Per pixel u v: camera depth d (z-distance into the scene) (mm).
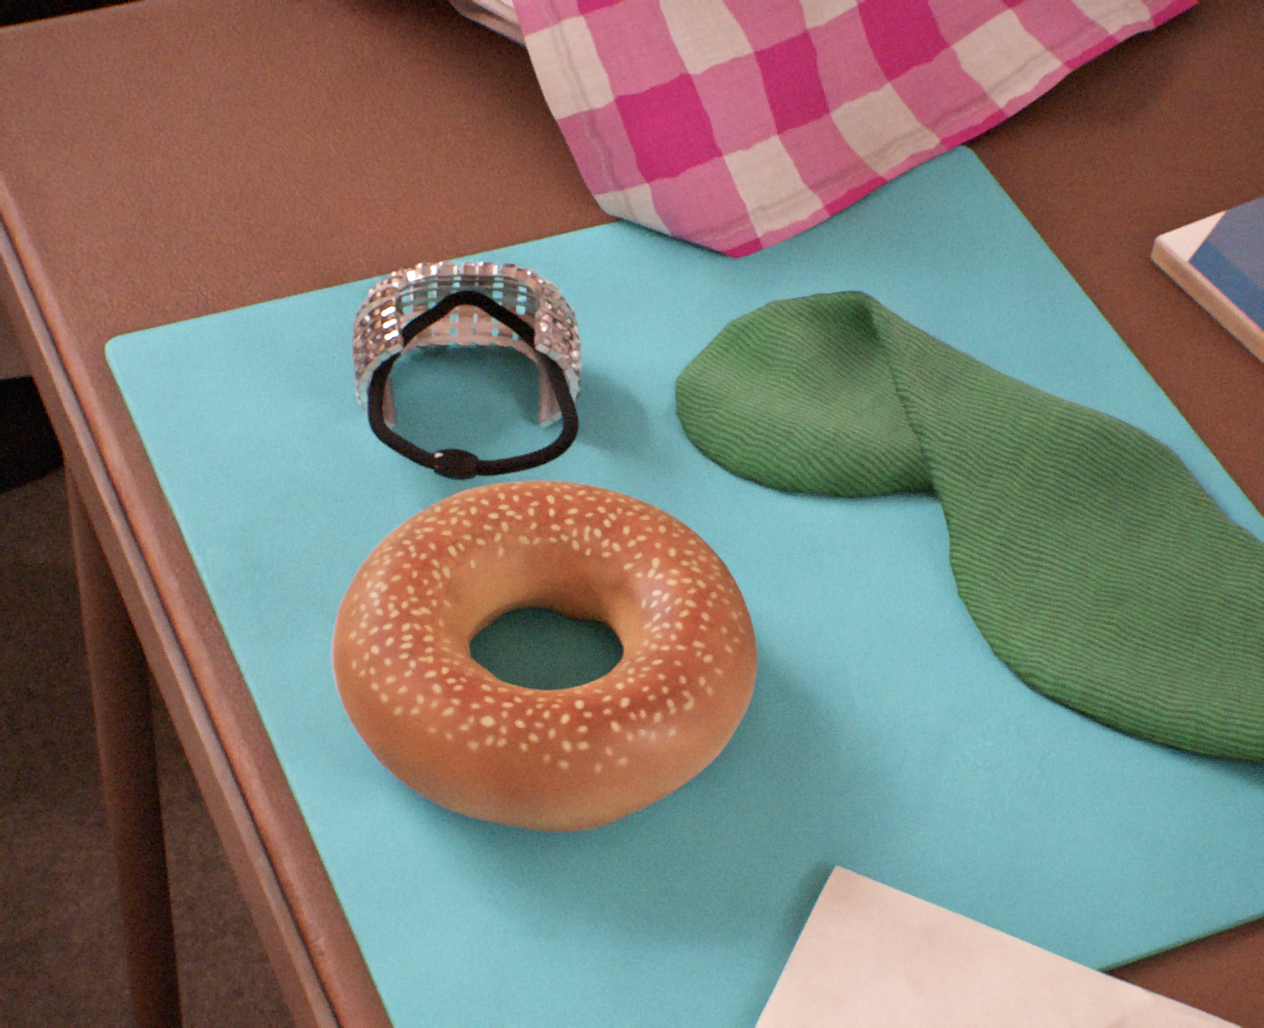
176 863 1525
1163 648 713
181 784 1563
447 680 650
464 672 653
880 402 770
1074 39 886
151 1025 1210
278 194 827
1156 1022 631
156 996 1195
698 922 648
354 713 659
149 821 1112
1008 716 698
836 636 714
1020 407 763
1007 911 656
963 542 733
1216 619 721
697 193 811
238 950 1488
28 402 1572
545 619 711
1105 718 697
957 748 690
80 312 785
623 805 649
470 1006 628
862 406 767
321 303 791
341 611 677
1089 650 710
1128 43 908
